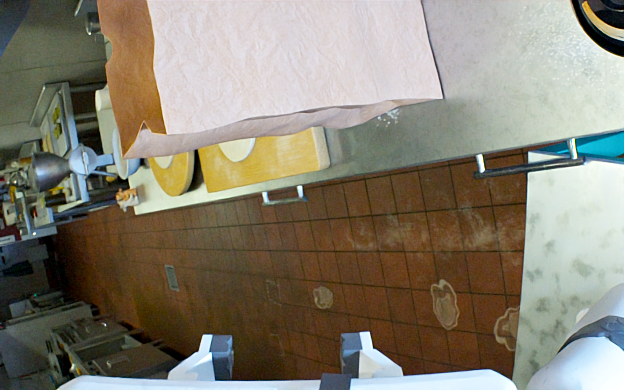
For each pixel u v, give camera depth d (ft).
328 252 8.066
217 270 11.703
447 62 2.002
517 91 1.773
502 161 5.220
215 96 1.478
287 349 9.783
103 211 20.079
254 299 10.475
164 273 14.991
